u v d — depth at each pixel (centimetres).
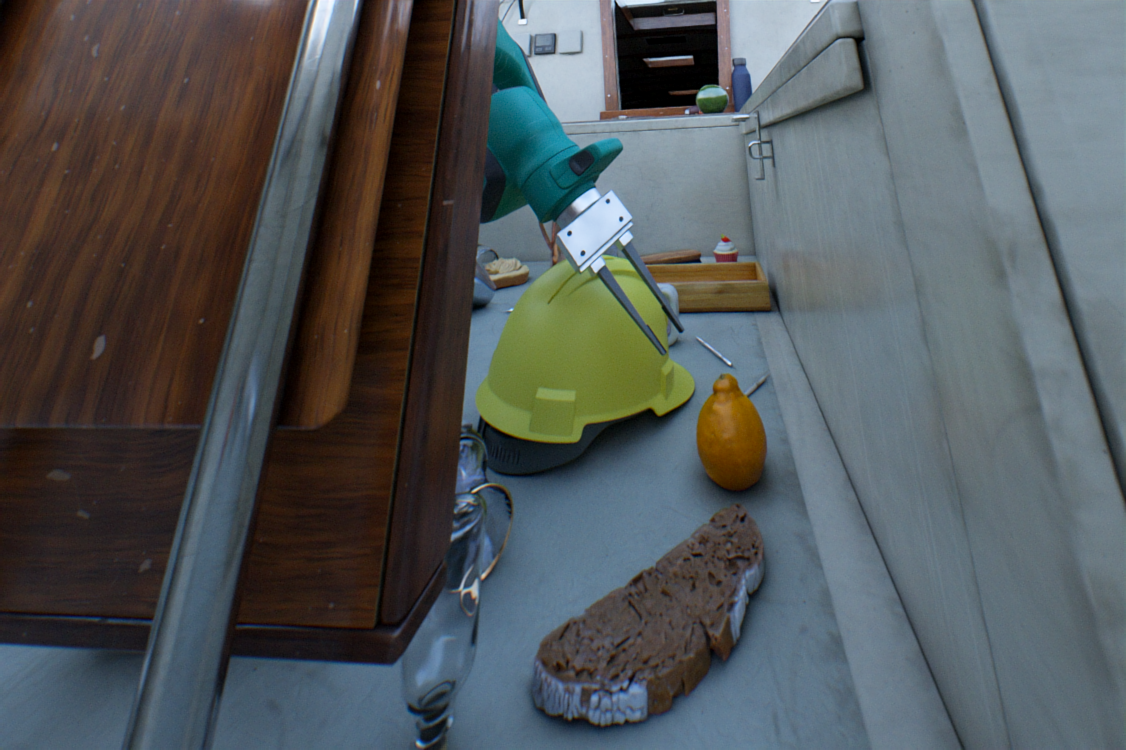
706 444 39.2
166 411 18.9
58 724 24.5
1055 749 15.2
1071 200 16.0
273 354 17.7
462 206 25.6
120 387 19.4
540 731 23.2
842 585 30.1
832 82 30.0
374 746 22.9
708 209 126.3
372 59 23.5
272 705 24.8
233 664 27.0
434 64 27.3
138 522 21.0
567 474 41.6
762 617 28.2
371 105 22.6
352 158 21.8
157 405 19.0
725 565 30.6
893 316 26.7
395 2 24.7
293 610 19.3
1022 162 17.1
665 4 278.3
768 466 41.4
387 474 20.6
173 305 20.3
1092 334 14.8
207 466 16.0
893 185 25.4
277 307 18.1
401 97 26.8
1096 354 14.6
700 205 126.9
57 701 25.5
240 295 17.8
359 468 20.8
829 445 44.0
